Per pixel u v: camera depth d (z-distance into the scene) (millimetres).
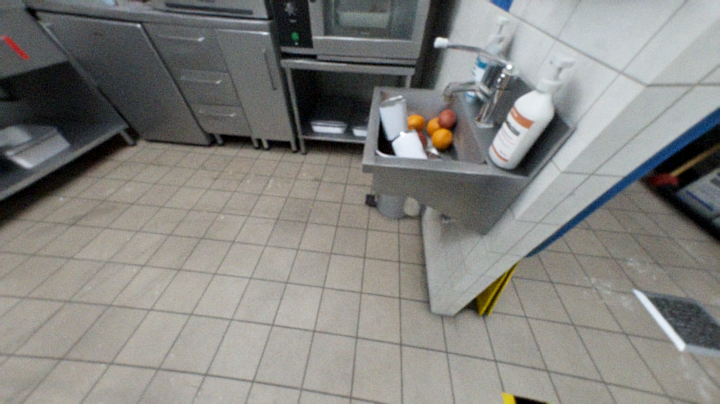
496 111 601
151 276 1207
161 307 1105
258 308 1101
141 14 1318
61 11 1376
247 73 1466
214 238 1366
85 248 1318
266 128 1751
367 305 1115
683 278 1252
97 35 1430
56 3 1351
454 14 1248
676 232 1449
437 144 758
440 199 580
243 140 2079
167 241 1350
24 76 1688
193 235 1379
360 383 918
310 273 1222
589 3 423
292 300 1127
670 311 1132
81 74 1612
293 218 1475
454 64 1139
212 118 1750
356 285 1181
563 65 388
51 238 1361
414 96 799
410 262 1274
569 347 1021
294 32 1327
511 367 965
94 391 910
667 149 457
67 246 1326
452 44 521
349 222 1459
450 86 580
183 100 1670
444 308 1026
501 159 505
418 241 1368
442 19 1512
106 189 1631
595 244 1378
